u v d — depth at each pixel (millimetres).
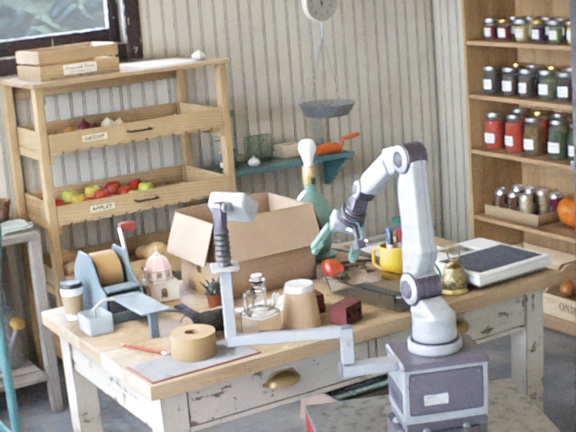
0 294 4984
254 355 2689
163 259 3167
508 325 3152
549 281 3149
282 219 3170
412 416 2470
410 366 2441
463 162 6016
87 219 4636
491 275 3055
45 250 5066
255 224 3126
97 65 4626
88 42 4864
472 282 3059
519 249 3248
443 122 6095
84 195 4831
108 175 5169
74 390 3162
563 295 5221
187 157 5294
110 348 2811
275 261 3197
